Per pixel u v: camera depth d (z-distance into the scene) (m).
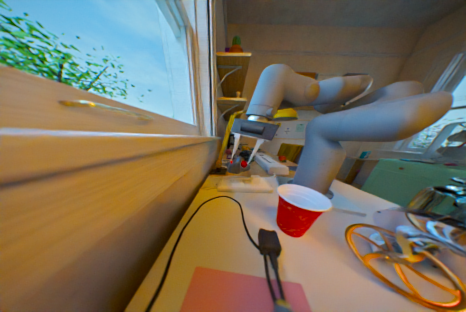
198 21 0.405
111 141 0.067
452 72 1.022
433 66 1.091
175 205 0.237
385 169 1.109
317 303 0.108
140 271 0.149
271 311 0.101
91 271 0.095
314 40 1.210
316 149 0.257
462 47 0.956
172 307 0.103
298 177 0.311
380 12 1.028
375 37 1.195
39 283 0.060
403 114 0.149
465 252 0.115
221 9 0.743
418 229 0.142
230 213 0.232
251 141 1.678
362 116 0.184
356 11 1.025
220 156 0.508
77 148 0.052
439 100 0.155
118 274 0.119
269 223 0.207
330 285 0.121
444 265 0.120
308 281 0.124
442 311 0.098
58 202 0.065
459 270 0.123
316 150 0.258
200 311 0.100
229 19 1.124
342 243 0.171
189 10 0.394
